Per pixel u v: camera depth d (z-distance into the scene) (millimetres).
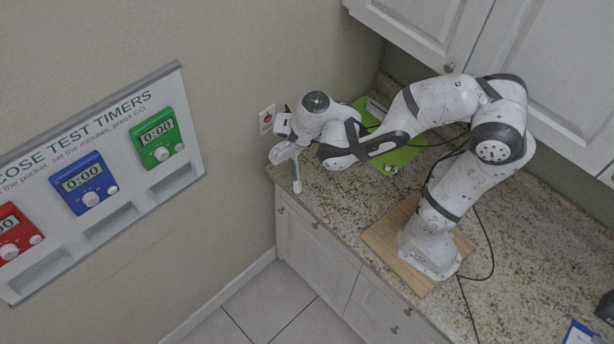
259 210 1964
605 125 988
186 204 1507
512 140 922
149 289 1701
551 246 1587
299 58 1436
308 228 1846
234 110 1363
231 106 1340
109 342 1742
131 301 1660
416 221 1402
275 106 1516
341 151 1126
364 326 2035
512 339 1404
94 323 1570
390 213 1616
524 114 963
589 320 1447
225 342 2238
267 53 1302
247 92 1352
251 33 1198
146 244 1487
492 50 1085
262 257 2343
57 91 896
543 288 1500
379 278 1527
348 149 1117
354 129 1132
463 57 1158
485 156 963
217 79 1217
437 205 1193
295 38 1352
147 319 1854
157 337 2049
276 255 2473
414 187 1698
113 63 948
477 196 1176
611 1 843
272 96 1464
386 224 1591
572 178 1521
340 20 1466
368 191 1679
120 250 1402
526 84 1071
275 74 1397
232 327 2279
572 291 1499
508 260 1550
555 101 1042
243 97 1354
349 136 1133
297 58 1428
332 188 1680
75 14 823
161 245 1560
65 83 898
